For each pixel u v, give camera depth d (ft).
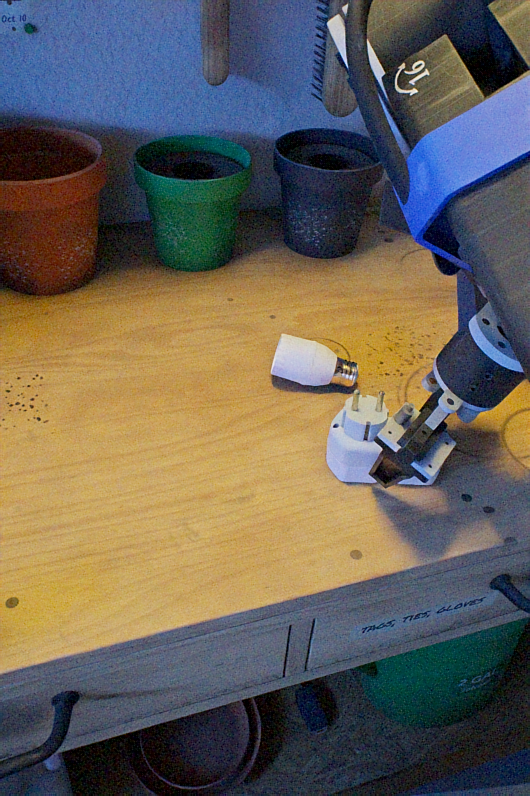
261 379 2.181
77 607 1.543
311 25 2.664
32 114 2.558
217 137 2.659
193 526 1.730
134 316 2.405
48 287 2.450
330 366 2.090
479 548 1.725
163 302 2.480
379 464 1.719
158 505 1.775
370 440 1.792
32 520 1.718
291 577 1.632
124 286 2.547
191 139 2.672
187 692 1.917
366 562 1.675
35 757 1.617
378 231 2.980
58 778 2.859
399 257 2.817
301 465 1.908
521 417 2.108
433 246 0.746
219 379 2.170
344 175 2.492
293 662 2.006
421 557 1.695
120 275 2.603
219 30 2.434
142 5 2.444
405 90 0.730
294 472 1.887
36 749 1.631
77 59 2.489
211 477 1.857
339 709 3.536
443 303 2.572
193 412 2.048
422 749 3.408
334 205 2.600
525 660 3.795
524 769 4.186
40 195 2.167
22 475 1.828
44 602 1.548
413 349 2.344
